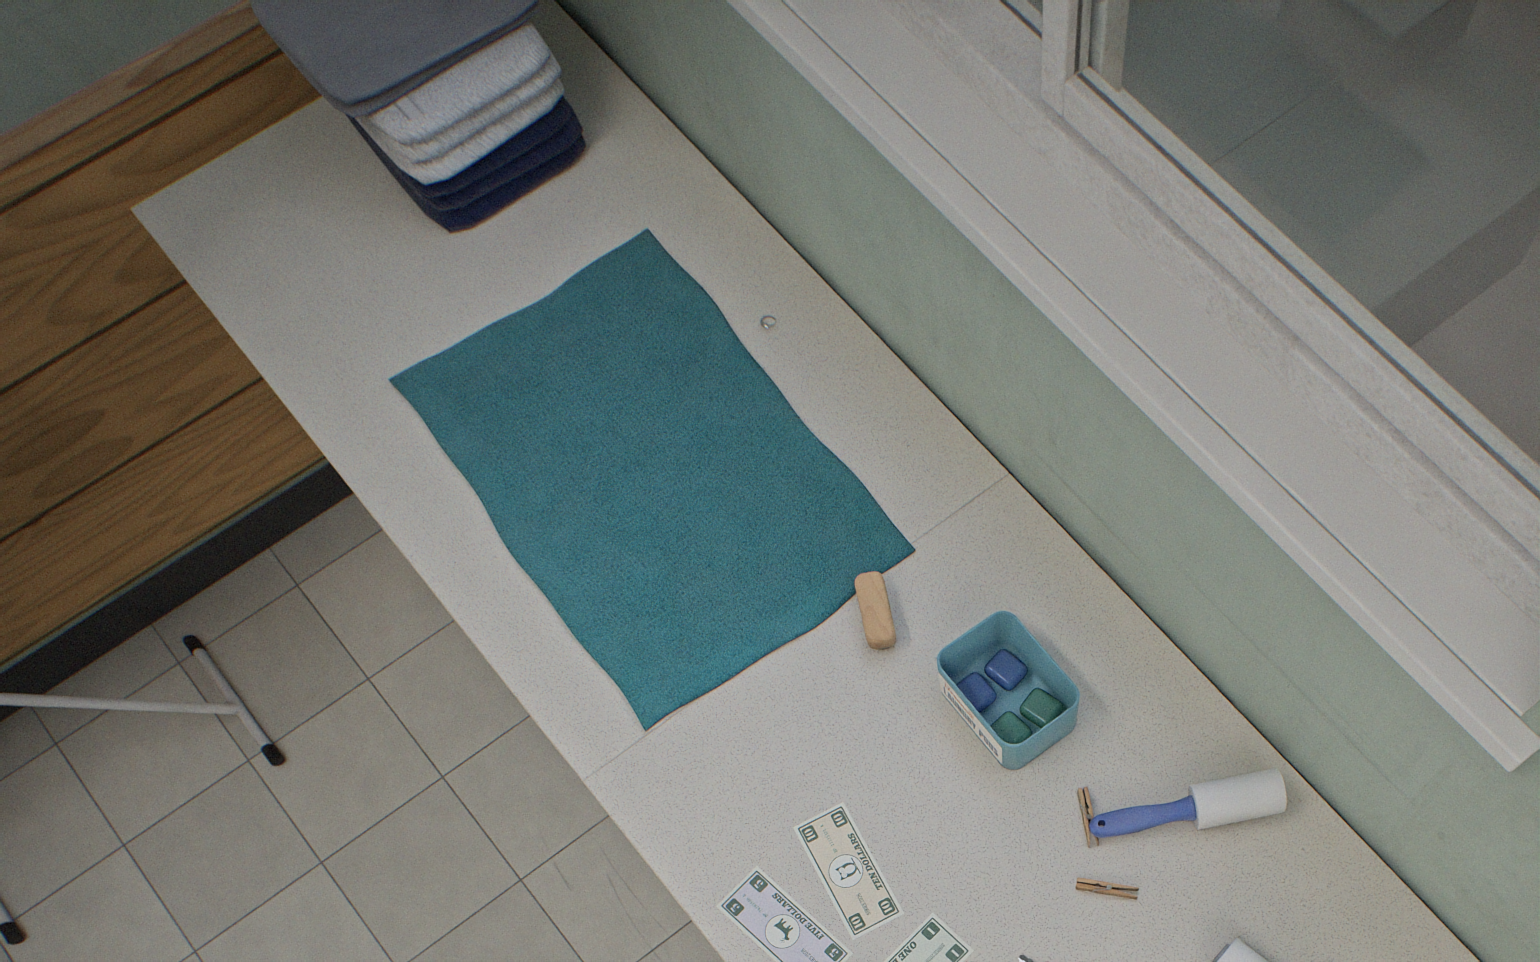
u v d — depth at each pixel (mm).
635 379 1246
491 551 1197
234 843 2044
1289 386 861
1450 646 812
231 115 1600
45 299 1625
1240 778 1076
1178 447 930
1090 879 1094
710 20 1104
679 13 1150
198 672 2129
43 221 1552
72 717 2107
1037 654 1111
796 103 1073
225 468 2007
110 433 1830
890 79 941
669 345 1257
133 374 1783
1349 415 828
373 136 1229
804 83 1035
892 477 1218
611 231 1301
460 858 2035
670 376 1247
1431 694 824
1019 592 1183
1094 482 1093
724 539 1196
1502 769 860
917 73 943
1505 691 801
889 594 1183
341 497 2213
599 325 1264
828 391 1246
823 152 1095
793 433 1227
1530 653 808
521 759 2083
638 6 1220
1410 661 818
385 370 1255
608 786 1131
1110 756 1137
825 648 1168
